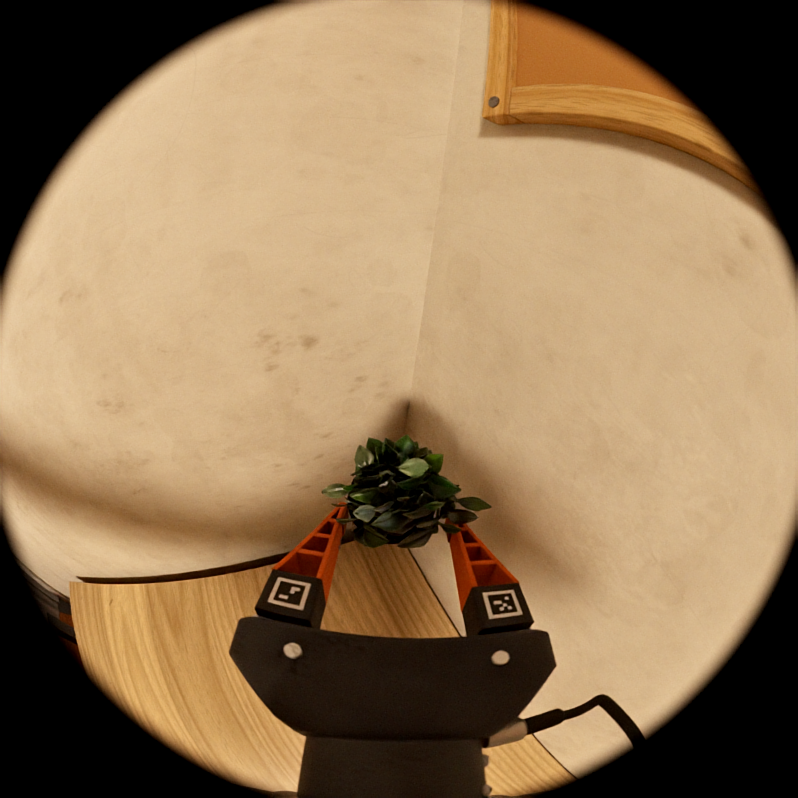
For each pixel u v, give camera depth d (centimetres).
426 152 13.5
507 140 9.6
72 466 12.3
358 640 6.5
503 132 9.5
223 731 9.9
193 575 31.1
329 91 8.5
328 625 28.1
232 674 18.8
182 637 20.2
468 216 14.4
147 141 5.2
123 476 16.6
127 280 9.9
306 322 18.2
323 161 11.8
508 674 5.1
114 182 5.5
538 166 9.0
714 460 5.3
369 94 9.4
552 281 11.0
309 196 12.9
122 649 12.2
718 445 5.2
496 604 8.7
